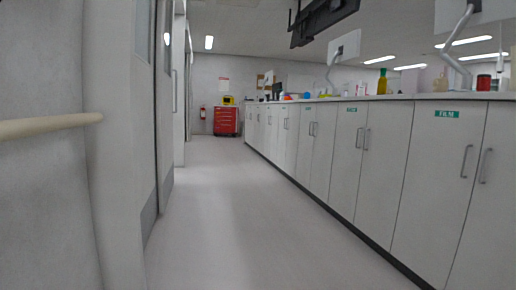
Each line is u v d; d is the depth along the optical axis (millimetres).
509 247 795
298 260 1504
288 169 3146
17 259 442
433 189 1159
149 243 1604
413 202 1278
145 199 1577
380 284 1286
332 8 2609
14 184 455
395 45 5547
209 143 6162
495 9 887
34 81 515
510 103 810
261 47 6605
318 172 2351
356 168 1778
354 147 1803
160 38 1774
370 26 4442
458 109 1029
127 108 809
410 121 1303
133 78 833
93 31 740
